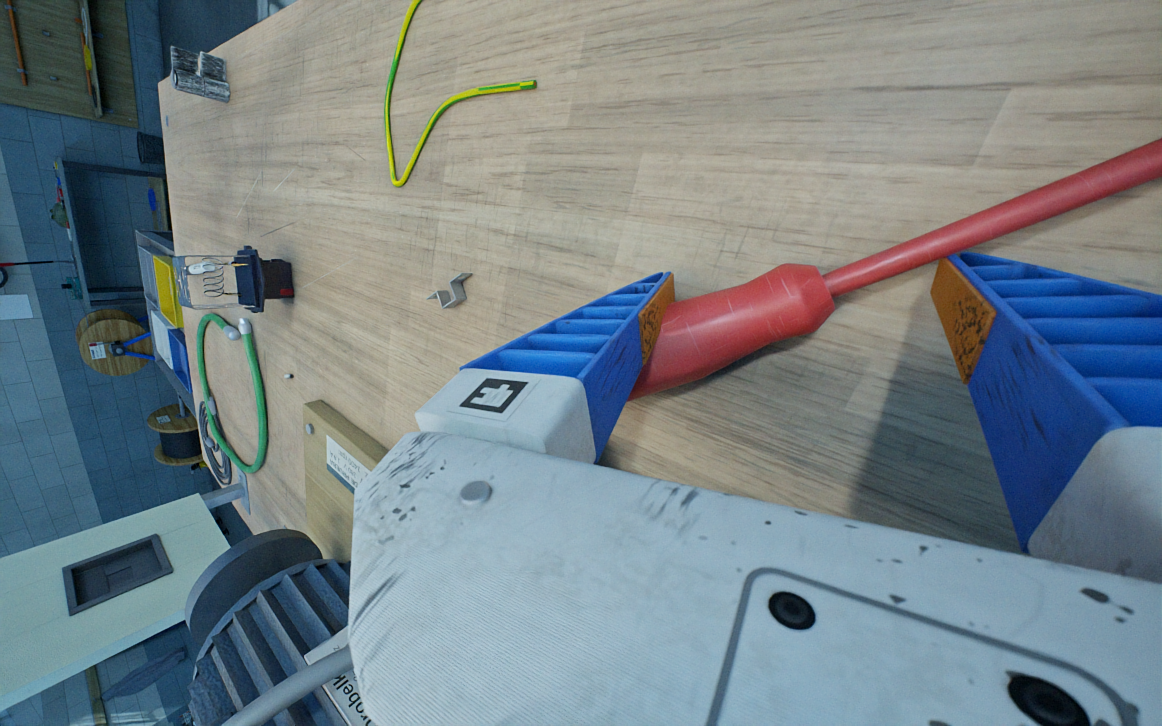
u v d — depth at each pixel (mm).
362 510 76
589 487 62
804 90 124
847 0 113
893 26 108
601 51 164
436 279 261
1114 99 85
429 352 280
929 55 104
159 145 3308
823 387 137
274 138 374
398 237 278
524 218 207
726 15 133
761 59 130
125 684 4237
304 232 367
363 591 59
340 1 271
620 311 132
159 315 1218
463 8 205
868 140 117
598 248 184
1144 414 51
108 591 474
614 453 199
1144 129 83
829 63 119
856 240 123
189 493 4948
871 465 132
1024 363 65
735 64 135
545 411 88
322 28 291
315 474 408
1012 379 68
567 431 91
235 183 459
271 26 340
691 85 145
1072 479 51
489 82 204
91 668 4374
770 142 133
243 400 593
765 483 156
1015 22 93
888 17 108
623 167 169
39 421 3584
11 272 3108
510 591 52
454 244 244
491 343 240
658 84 153
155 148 3513
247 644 251
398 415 320
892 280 119
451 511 67
